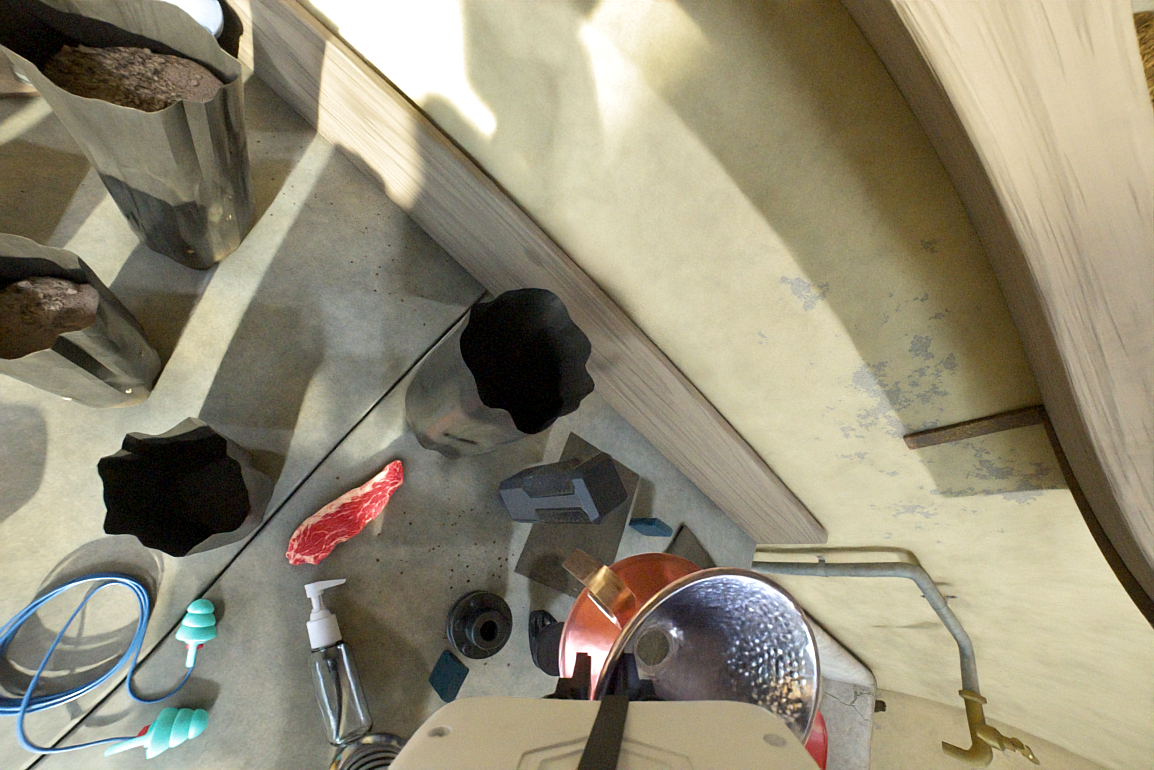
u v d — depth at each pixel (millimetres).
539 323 375
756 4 231
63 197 309
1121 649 467
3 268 205
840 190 290
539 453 521
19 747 215
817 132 270
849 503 546
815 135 272
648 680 149
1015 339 282
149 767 235
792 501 570
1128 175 66
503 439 332
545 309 358
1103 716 613
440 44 357
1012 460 356
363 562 372
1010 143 72
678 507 625
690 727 83
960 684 819
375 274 474
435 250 531
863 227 299
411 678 357
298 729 290
